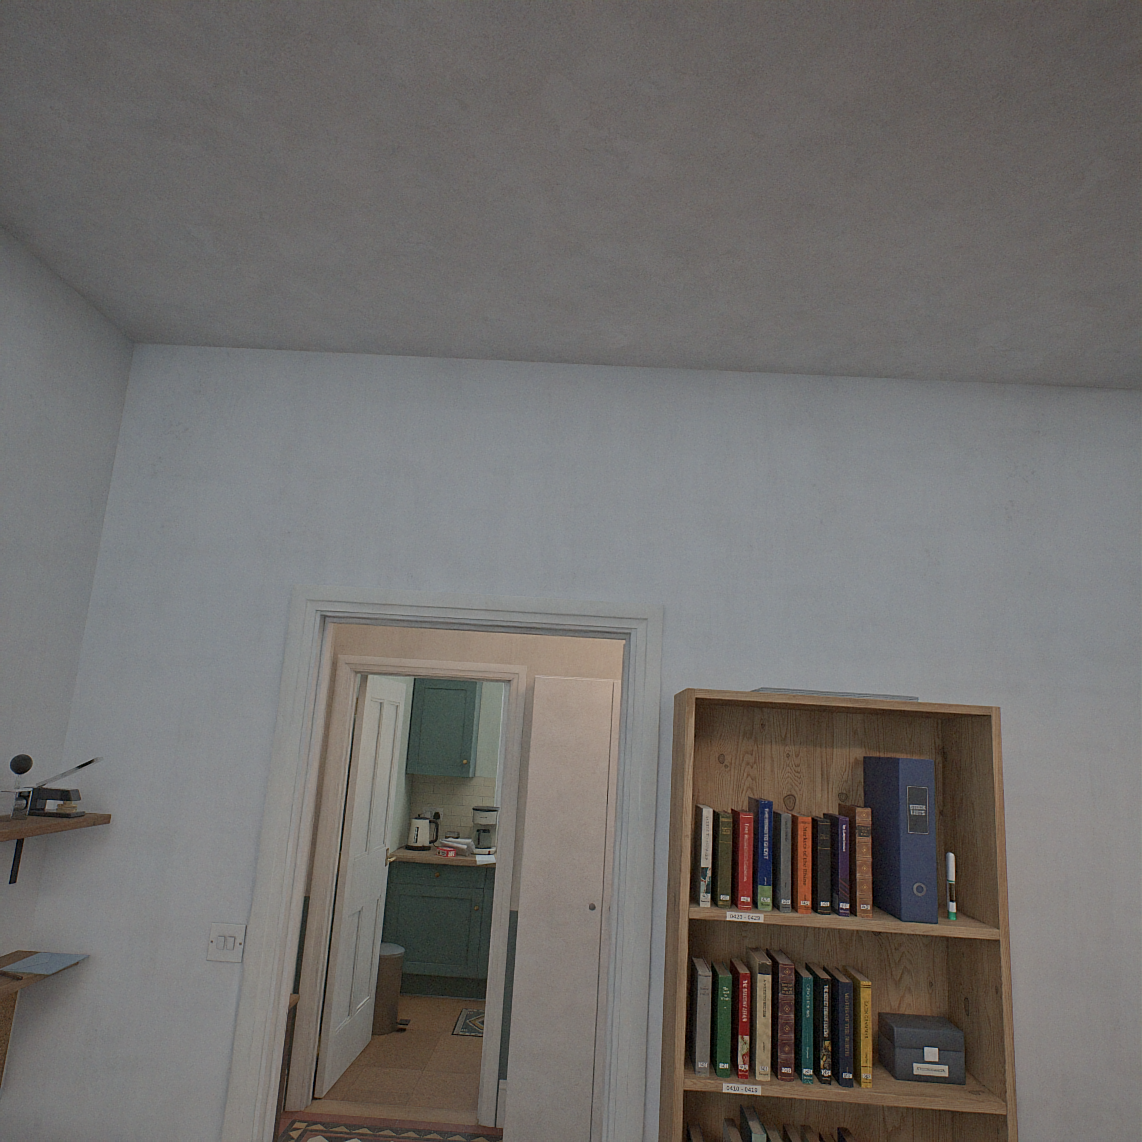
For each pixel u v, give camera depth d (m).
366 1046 4.735
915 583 2.187
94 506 2.227
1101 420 2.263
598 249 1.784
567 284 1.929
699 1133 1.763
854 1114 1.920
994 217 1.602
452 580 2.217
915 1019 1.845
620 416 2.297
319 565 2.234
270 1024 2.013
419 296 2.023
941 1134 1.908
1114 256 1.700
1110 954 2.000
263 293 2.055
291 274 1.960
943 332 2.039
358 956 4.492
